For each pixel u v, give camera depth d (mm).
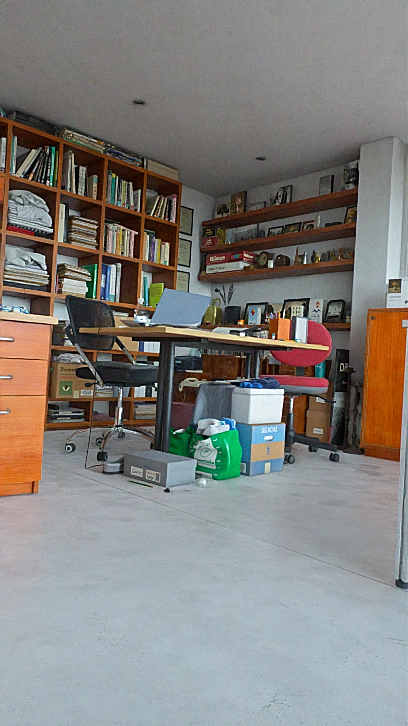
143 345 4766
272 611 1292
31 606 1247
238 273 5134
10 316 2090
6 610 1220
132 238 4643
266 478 2843
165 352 2930
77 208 4549
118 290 4566
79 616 1212
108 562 1543
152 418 4883
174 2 2690
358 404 4115
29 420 2196
